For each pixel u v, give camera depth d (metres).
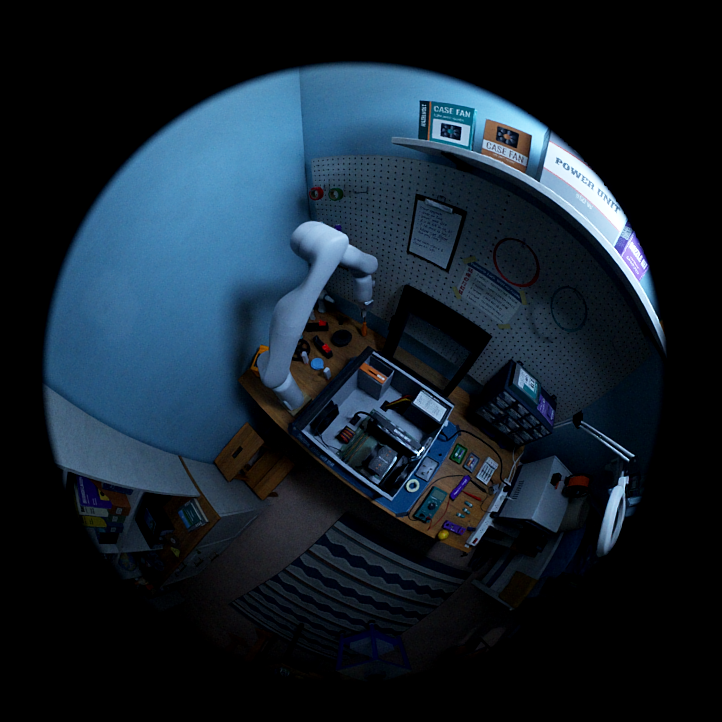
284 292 0.939
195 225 0.351
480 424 0.833
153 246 0.258
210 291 0.588
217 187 0.301
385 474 0.723
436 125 0.109
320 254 0.330
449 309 0.660
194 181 0.209
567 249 0.182
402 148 0.270
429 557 1.068
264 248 0.672
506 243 0.335
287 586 0.896
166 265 0.352
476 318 0.607
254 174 0.361
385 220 0.545
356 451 0.764
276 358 0.535
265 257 0.709
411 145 0.173
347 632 0.545
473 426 0.831
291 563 1.050
